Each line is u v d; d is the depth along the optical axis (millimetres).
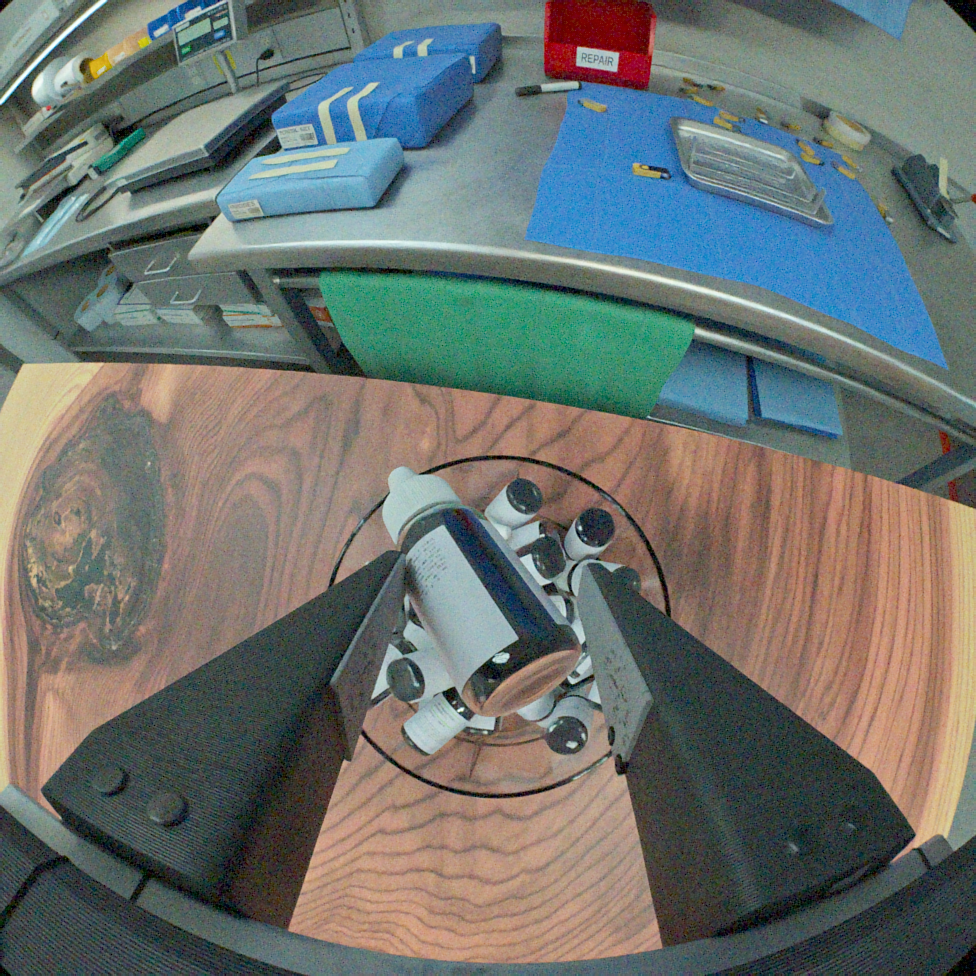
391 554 106
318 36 670
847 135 513
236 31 474
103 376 544
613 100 561
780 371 1039
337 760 57
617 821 304
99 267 1546
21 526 468
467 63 505
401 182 487
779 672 331
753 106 576
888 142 521
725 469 404
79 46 500
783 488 390
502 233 430
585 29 603
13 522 473
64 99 563
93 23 437
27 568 440
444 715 271
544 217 434
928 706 280
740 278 388
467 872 297
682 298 407
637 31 569
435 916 280
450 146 515
